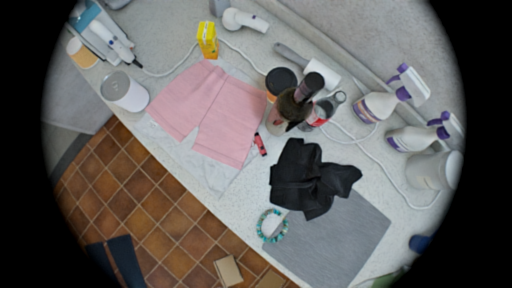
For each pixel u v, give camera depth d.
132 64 0.554
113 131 1.396
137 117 0.519
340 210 0.488
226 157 0.503
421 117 0.509
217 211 0.477
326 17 0.500
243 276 1.222
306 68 0.532
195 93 0.520
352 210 0.489
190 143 0.511
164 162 0.497
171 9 0.604
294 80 0.440
